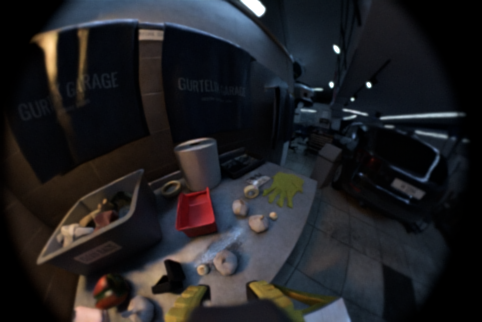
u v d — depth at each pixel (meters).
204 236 0.220
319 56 1.416
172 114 0.259
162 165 0.429
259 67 0.577
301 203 0.292
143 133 0.214
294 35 0.967
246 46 0.413
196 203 0.327
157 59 0.195
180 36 0.123
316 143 2.280
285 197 0.332
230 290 0.098
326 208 0.973
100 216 0.100
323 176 1.247
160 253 0.152
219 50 0.233
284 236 0.202
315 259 0.480
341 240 0.511
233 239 0.213
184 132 0.306
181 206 0.247
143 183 0.267
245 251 0.181
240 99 0.409
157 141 0.373
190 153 0.299
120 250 0.089
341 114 4.231
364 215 0.578
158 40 0.139
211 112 0.349
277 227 0.231
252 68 0.542
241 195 0.366
